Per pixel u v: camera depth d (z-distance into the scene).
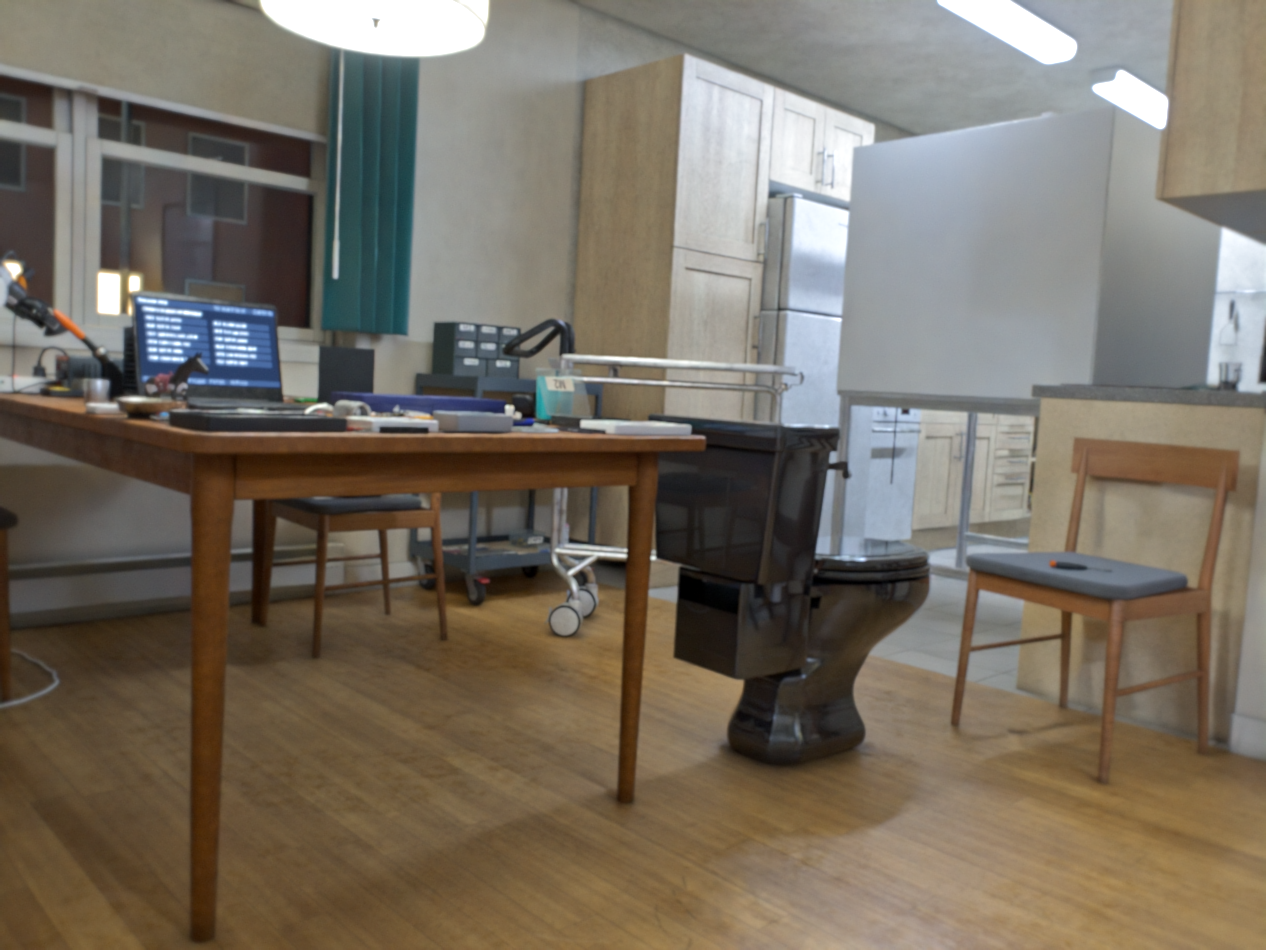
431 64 3.956
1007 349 3.698
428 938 1.546
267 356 2.268
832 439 2.133
